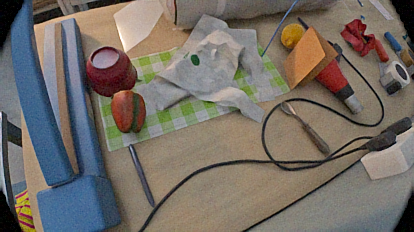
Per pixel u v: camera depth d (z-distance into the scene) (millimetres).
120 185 376
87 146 349
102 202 281
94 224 254
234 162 426
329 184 427
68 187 267
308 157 466
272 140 470
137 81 471
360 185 312
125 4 592
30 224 675
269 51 597
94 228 252
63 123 350
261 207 400
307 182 439
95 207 264
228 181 413
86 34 518
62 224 245
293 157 460
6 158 407
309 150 475
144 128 432
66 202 258
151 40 542
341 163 474
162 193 382
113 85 420
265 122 480
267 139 469
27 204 717
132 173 389
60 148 265
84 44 503
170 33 564
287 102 515
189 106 472
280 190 422
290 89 546
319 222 258
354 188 315
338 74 519
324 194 374
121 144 409
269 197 412
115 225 314
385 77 615
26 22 243
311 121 512
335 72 519
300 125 501
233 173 422
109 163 389
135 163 388
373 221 180
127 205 363
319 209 308
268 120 492
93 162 339
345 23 761
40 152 251
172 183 393
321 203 332
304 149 474
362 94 593
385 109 587
